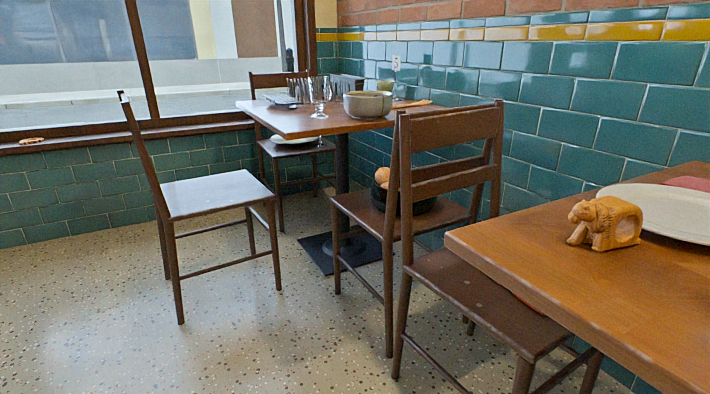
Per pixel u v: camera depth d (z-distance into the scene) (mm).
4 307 1614
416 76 1860
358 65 2341
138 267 1891
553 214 659
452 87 1655
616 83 1074
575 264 514
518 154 1415
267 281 1773
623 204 528
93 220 2223
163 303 1631
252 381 1255
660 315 418
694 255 532
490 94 1478
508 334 800
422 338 1428
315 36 2450
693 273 492
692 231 576
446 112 1076
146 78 2175
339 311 1574
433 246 2006
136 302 1638
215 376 1274
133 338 1440
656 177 828
